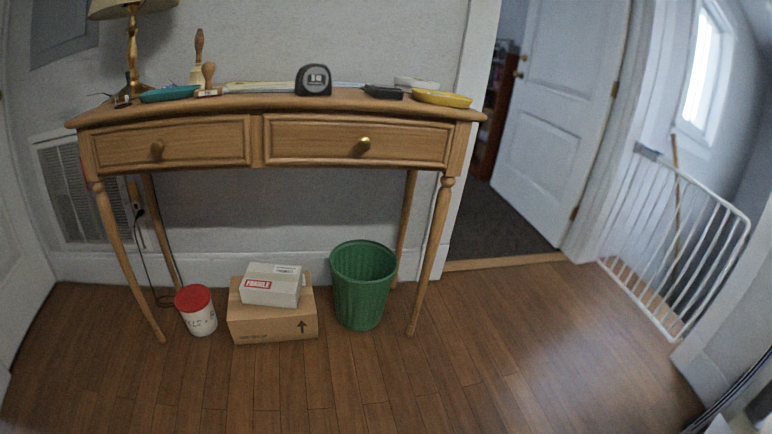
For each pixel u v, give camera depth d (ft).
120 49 1.962
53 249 2.736
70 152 2.246
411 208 3.826
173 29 2.077
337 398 2.727
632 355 3.332
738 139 5.229
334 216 3.642
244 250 3.601
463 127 2.218
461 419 2.638
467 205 6.835
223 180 3.069
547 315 4.036
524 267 5.023
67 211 2.664
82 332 2.453
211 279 3.645
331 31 2.529
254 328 2.993
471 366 3.227
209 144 1.830
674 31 3.004
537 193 6.175
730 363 2.073
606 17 3.642
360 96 2.024
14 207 1.931
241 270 3.679
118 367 2.310
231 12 2.177
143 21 1.908
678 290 9.372
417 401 2.797
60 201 2.459
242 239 3.513
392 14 2.549
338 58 2.692
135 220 2.778
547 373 3.150
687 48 3.216
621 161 4.166
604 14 3.655
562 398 2.828
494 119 7.452
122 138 1.596
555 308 4.176
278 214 3.455
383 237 3.970
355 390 2.836
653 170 4.626
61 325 2.371
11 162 1.789
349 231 3.804
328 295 3.966
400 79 2.528
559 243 5.607
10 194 1.830
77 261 2.918
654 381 2.874
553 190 5.686
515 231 6.089
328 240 3.806
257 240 3.571
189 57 2.288
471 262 4.957
